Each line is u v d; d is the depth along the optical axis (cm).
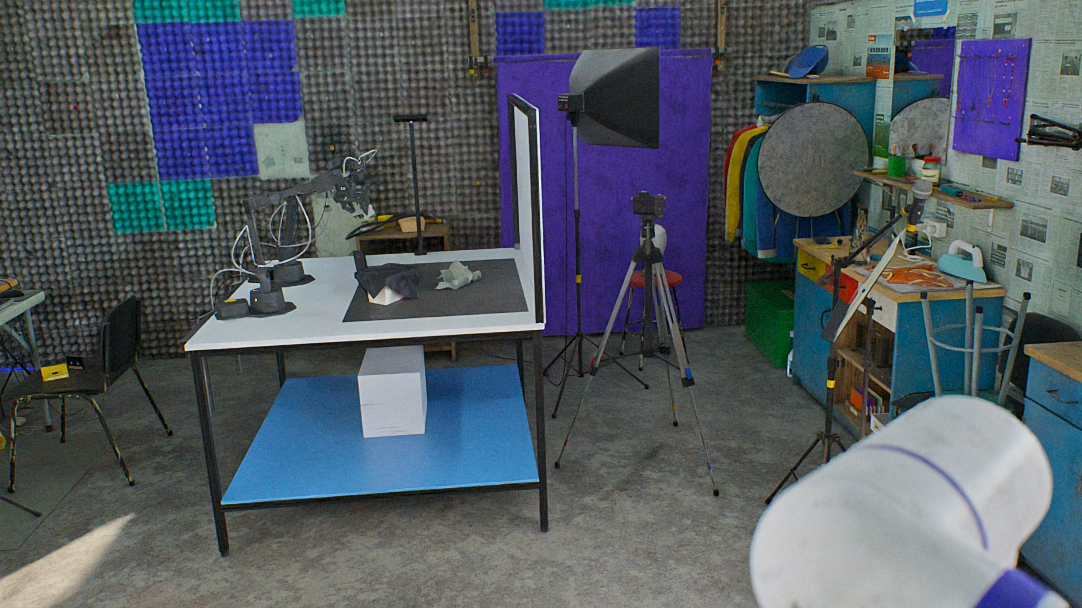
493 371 450.6
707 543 329.4
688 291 567.4
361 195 346.7
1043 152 328.1
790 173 462.4
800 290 460.5
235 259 547.1
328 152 535.3
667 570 313.2
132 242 540.5
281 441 376.5
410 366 379.1
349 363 539.3
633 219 551.2
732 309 584.4
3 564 332.6
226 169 532.6
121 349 396.4
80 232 536.4
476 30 520.6
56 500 379.8
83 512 369.5
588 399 469.9
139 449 428.6
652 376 499.6
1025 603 53.9
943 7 389.7
